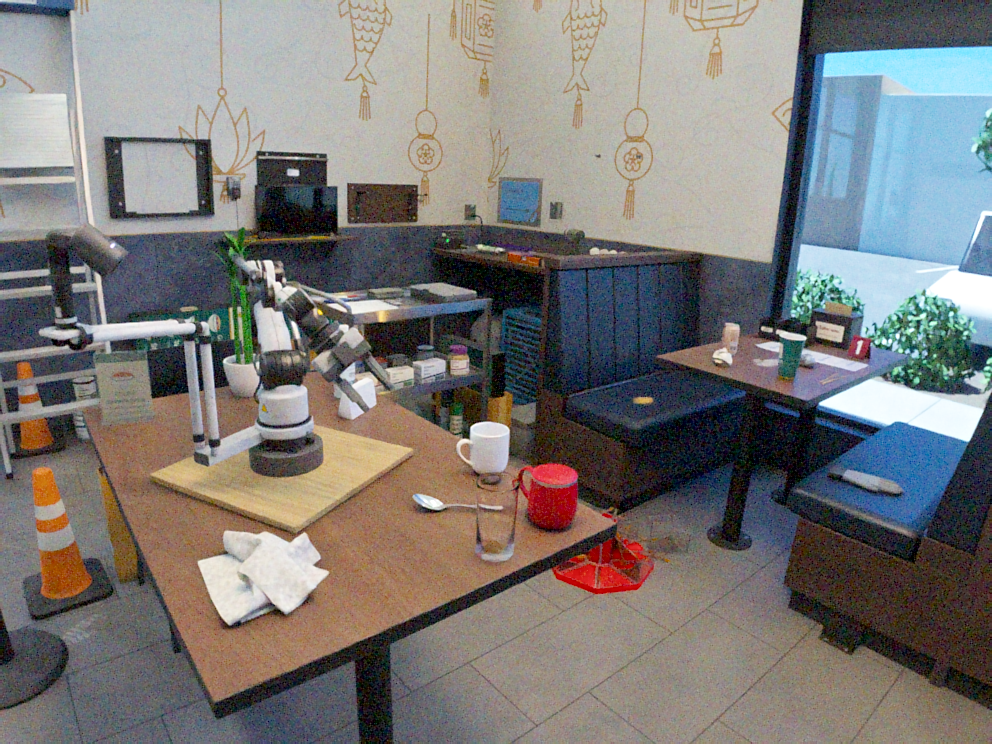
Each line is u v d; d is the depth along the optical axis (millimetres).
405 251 4440
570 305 2816
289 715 1614
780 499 2932
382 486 1305
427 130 4313
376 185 4155
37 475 1871
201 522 1127
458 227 4680
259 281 1145
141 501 1183
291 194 3737
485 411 3003
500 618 2058
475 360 3142
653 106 3534
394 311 2541
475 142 4595
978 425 1594
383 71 3989
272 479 1273
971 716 1630
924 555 1747
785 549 2517
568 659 1882
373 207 4183
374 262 4304
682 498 2928
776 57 2935
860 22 2644
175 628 863
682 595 2209
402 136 4203
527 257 3774
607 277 2958
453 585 992
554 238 4299
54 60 2830
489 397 3101
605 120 3815
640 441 2561
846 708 1687
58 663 1671
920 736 1573
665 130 3501
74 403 2928
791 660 1886
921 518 1856
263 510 1152
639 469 2714
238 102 3471
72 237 806
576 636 1985
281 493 1219
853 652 1912
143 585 2095
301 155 3791
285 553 964
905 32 2508
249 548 994
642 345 3182
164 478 1247
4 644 1606
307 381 1946
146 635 1859
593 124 3892
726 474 3197
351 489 1252
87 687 1629
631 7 3521
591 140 3926
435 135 4364
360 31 3815
